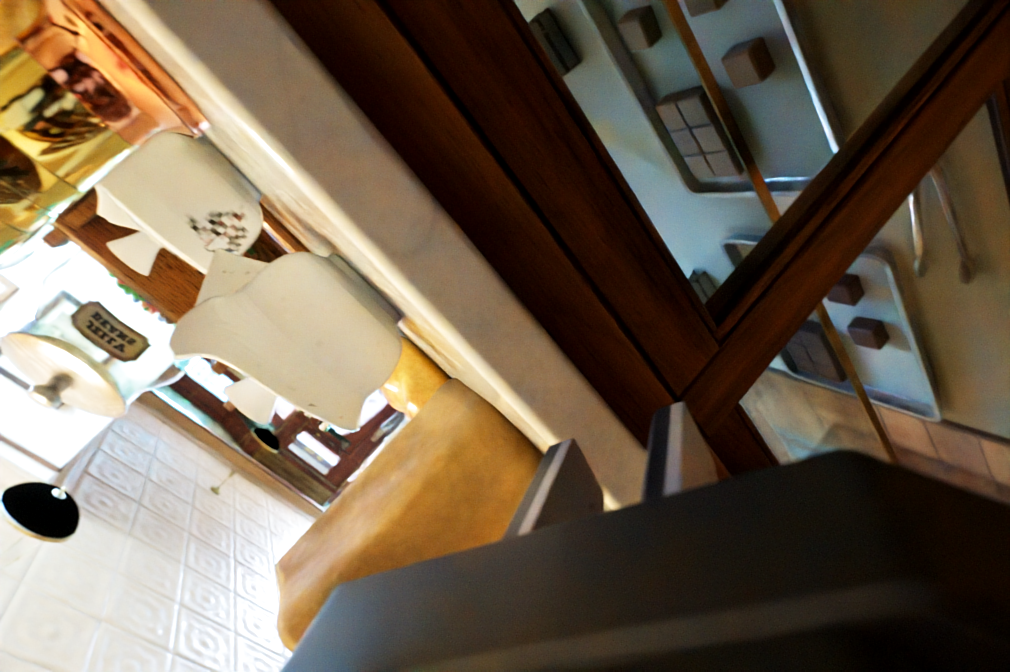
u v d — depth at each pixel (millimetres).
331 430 9764
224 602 5511
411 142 185
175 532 5849
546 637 67
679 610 60
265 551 7067
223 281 265
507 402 213
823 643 52
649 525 75
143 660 4130
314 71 155
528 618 71
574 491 138
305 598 271
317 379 241
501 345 200
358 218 169
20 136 179
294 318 238
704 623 58
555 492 128
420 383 374
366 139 165
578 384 219
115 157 203
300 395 234
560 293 223
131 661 4031
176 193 302
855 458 68
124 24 167
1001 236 502
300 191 170
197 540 6034
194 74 146
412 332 312
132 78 184
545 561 80
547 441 223
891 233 587
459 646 73
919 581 51
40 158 184
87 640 3890
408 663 75
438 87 185
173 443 7573
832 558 57
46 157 185
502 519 298
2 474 4422
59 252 4317
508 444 288
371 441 10199
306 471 9724
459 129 191
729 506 71
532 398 211
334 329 241
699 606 60
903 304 622
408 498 278
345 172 165
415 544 278
